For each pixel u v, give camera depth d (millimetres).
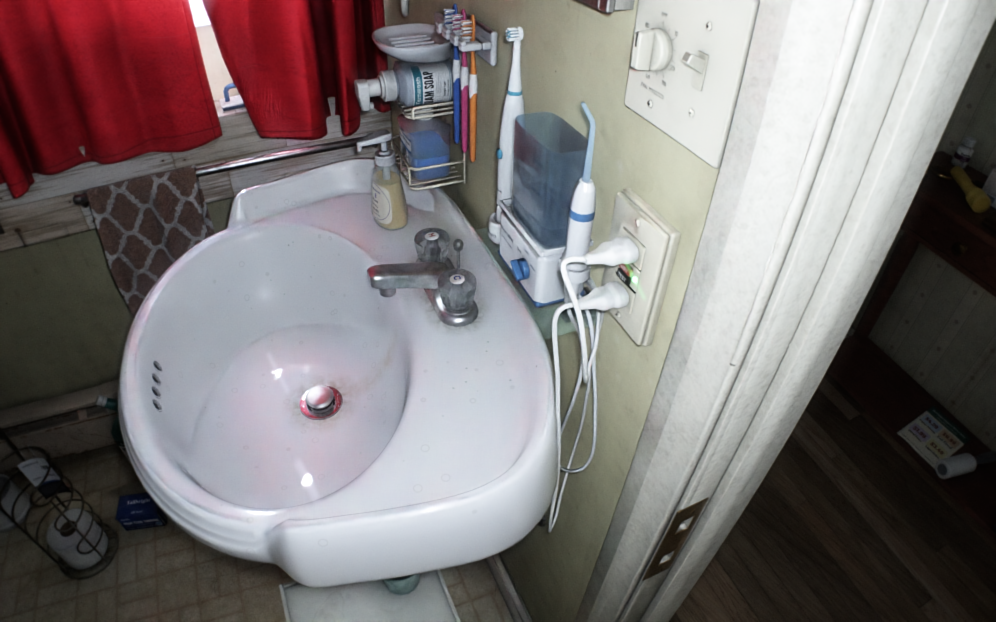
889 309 1708
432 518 514
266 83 1037
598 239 560
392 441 624
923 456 1392
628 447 597
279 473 755
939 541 1375
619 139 485
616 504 653
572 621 901
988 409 1441
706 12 346
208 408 809
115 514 1383
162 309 791
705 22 349
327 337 942
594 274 583
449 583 1316
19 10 834
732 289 380
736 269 372
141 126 1041
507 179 617
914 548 1363
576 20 498
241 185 1209
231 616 1216
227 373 872
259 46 1010
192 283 858
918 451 1405
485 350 731
